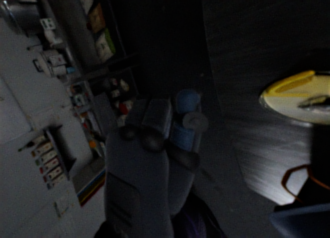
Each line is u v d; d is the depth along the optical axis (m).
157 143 0.092
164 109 0.107
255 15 0.275
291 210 0.238
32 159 1.704
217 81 0.357
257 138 0.349
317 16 0.235
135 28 1.601
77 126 1.972
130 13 1.585
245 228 1.562
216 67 0.347
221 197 1.626
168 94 0.119
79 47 2.002
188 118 0.099
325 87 0.170
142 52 1.649
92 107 1.383
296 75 0.164
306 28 0.245
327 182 0.270
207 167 1.590
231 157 1.323
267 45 0.277
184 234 0.205
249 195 1.362
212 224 0.273
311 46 0.247
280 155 0.334
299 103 0.187
